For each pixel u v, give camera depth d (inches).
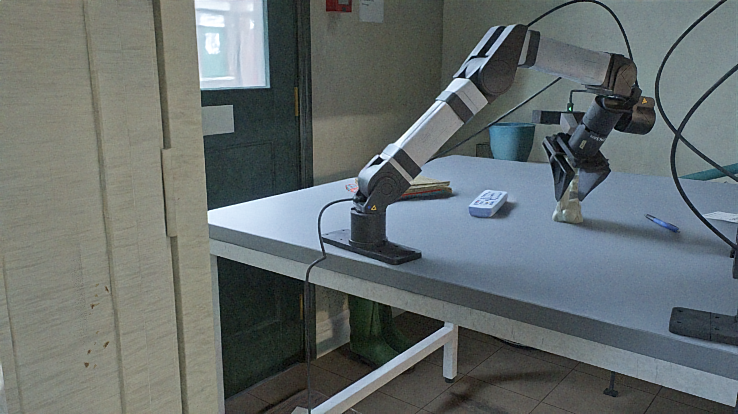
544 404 86.20
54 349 25.02
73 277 25.20
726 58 88.73
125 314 26.73
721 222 50.69
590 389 90.19
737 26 87.30
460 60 114.30
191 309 29.78
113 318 26.85
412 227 48.96
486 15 109.67
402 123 109.58
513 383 91.69
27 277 23.80
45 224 24.04
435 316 38.49
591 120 45.82
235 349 86.08
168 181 27.71
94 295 26.01
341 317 102.66
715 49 89.36
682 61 92.15
